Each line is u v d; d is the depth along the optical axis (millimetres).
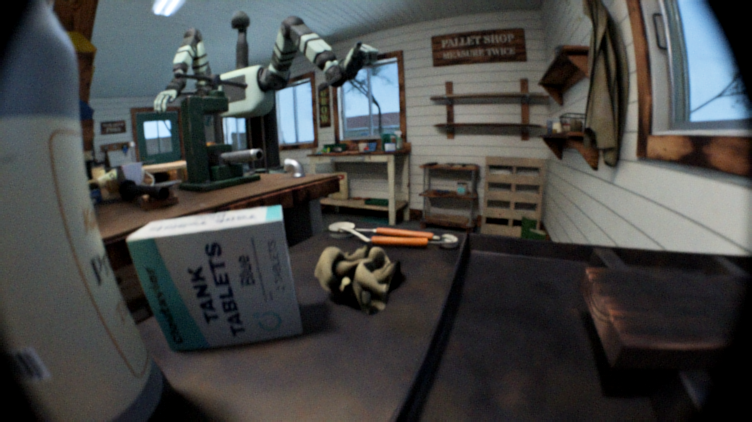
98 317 64
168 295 138
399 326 188
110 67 1981
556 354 127
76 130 63
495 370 129
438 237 351
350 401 121
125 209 307
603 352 114
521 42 1905
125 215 266
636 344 69
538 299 191
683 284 89
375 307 206
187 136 421
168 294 138
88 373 51
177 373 125
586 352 120
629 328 79
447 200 2741
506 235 2251
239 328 162
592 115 736
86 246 66
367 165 3153
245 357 152
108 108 2938
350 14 2186
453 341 161
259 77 951
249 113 1019
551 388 104
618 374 93
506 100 2164
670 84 381
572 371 110
